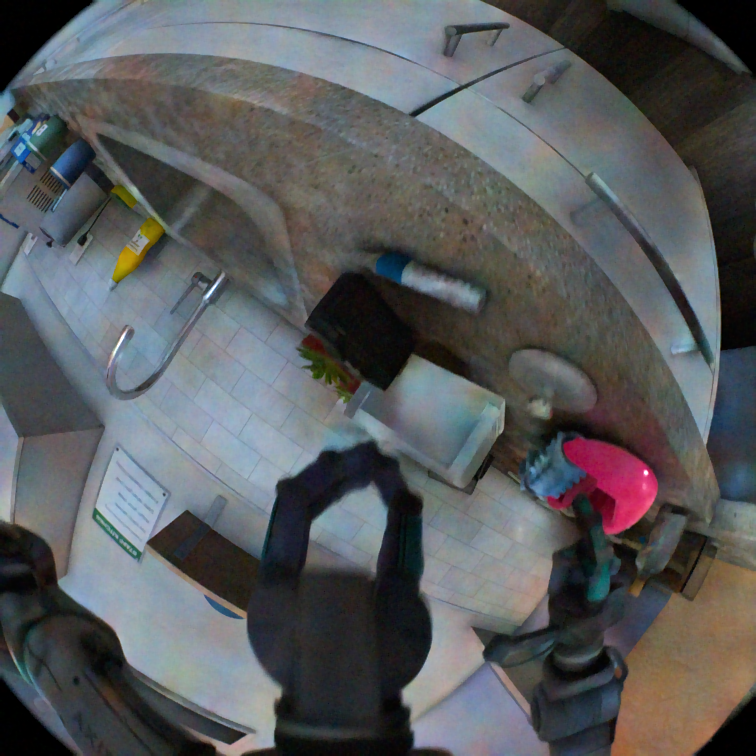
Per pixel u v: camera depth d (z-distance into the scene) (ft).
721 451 1.575
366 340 0.809
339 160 0.379
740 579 0.404
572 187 0.571
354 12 0.497
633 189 0.655
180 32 0.356
